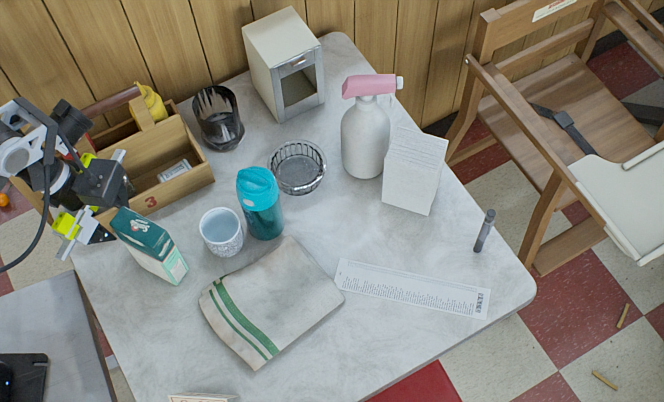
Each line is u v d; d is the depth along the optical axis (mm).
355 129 1249
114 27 1240
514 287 1272
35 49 1186
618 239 1325
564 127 1683
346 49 1520
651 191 1374
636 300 2030
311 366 1222
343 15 1546
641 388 1918
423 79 1951
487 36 1453
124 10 1225
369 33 1650
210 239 1315
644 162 1404
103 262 1321
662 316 2006
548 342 1987
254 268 1274
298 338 1245
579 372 1945
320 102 1445
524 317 2022
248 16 1396
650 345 1970
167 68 1397
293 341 1243
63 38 1202
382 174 1383
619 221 1349
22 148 961
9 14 1101
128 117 1454
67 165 1089
